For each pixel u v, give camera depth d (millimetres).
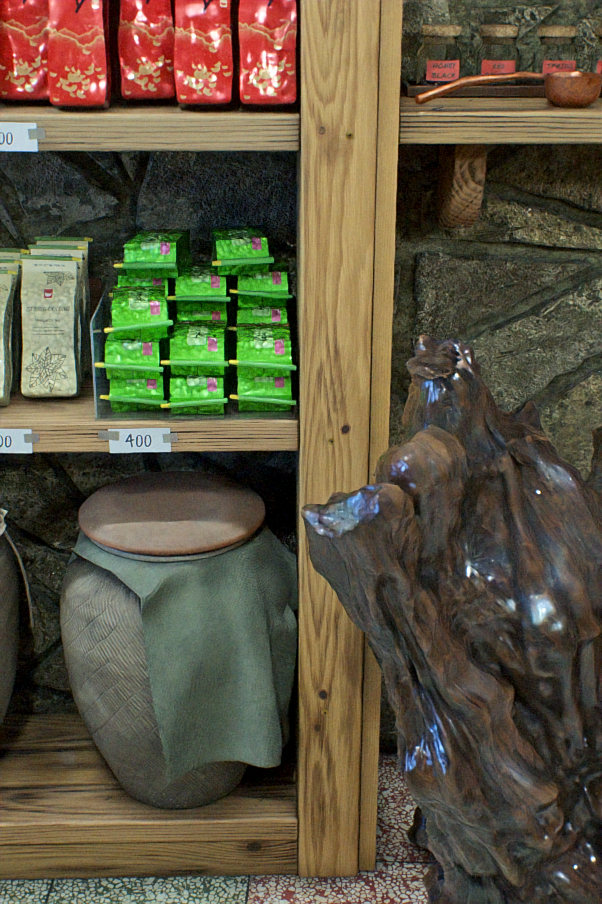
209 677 1778
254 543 1829
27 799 1962
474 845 1529
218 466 2065
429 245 1938
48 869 1947
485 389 1535
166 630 1749
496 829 1501
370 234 1597
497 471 1507
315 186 1573
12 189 1888
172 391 1701
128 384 1710
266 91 1557
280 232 1906
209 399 1695
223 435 1710
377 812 2111
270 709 1792
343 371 1662
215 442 1714
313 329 1640
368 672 1847
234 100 1701
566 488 1533
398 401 2011
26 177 1874
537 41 1837
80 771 2030
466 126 1602
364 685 1855
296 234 1887
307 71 1523
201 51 1552
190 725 1798
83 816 1925
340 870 1956
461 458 1453
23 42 1597
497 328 1984
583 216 1938
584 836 1676
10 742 2102
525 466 1526
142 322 1672
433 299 1957
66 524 2076
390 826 2078
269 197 1889
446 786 1465
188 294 1798
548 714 1564
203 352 1690
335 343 1648
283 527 2088
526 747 1524
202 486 1896
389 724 2234
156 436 1707
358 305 1630
